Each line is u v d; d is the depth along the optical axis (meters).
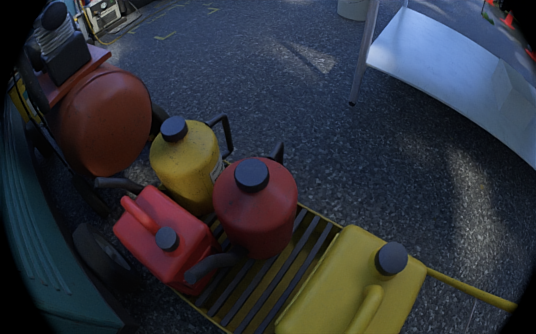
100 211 0.693
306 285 0.355
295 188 0.499
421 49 1.073
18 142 0.558
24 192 0.384
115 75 0.558
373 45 1.041
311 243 0.753
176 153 0.522
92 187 0.796
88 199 0.652
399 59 0.982
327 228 0.659
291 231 0.576
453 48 1.154
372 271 0.341
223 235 0.767
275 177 0.490
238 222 0.453
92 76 0.514
